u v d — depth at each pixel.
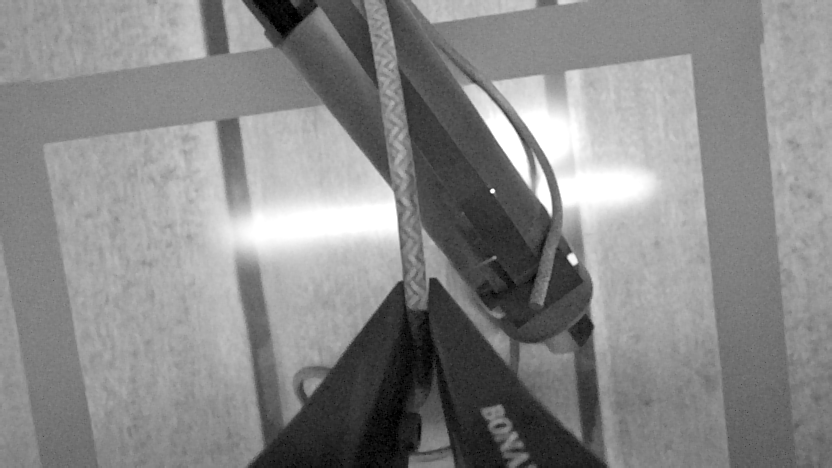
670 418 0.225
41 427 0.243
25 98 0.233
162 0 0.226
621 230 0.221
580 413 0.227
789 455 0.222
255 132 0.228
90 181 0.234
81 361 0.240
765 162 0.215
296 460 0.059
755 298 0.219
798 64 0.212
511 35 0.218
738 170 0.216
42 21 0.230
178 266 0.234
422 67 0.154
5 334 0.241
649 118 0.217
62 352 0.240
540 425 0.060
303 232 0.229
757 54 0.212
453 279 0.227
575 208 0.221
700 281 0.220
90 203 0.234
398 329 0.083
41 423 0.243
